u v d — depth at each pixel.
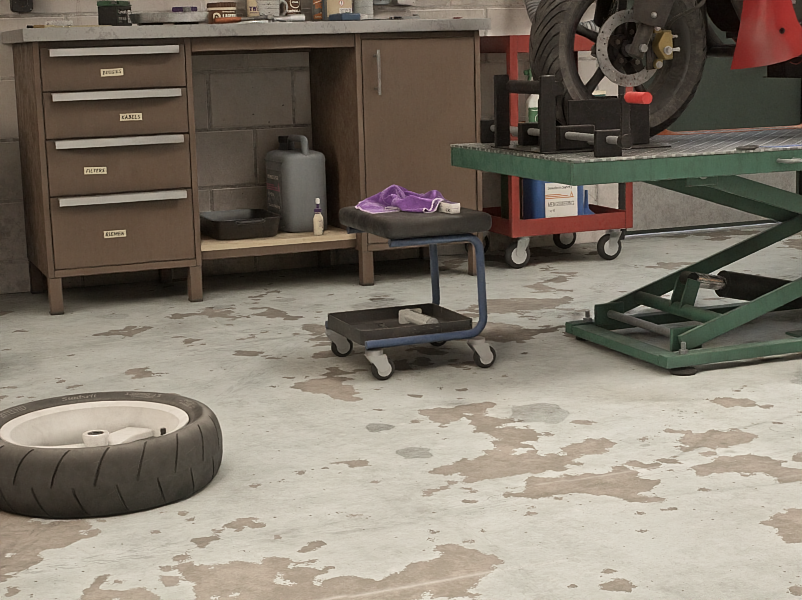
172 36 4.495
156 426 2.842
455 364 3.676
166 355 3.880
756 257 5.311
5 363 3.833
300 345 3.963
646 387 3.378
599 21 3.677
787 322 4.094
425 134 4.905
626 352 3.642
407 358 3.762
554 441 2.944
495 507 2.536
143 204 4.573
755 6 3.509
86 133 4.470
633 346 3.621
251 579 2.222
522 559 2.277
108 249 4.552
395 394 3.378
